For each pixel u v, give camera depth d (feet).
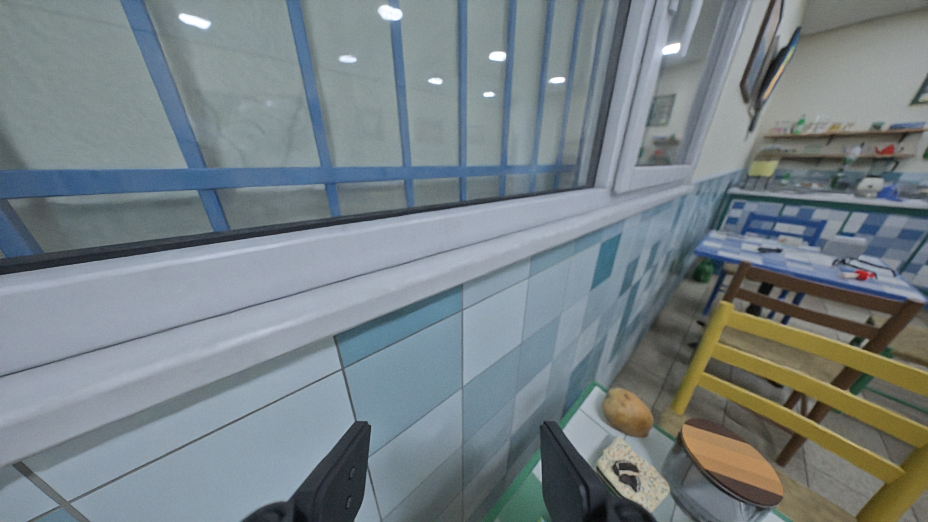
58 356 0.438
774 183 12.647
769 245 4.844
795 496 1.890
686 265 7.655
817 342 1.843
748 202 9.060
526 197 1.377
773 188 11.549
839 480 3.109
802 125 11.429
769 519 1.122
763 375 2.065
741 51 3.420
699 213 5.833
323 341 0.670
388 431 0.944
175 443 0.522
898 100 9.770
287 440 0.685
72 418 0.389
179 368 0.456
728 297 3.322
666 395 4.209
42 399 0.374
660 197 2.591
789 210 8.353
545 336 1.713
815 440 1.890
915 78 9.430
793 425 1.972
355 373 0.768
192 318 0.540
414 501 1.212
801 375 1.910
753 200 8.964
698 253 4.525
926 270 6.723
